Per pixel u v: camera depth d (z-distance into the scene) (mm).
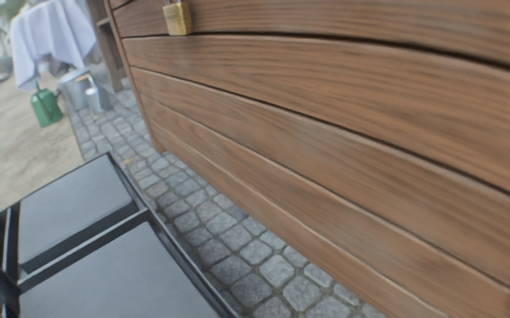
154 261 348
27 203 526
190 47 420
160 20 462
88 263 360
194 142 601
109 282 328
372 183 256
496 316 183
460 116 161
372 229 283
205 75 424
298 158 334
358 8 185
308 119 293
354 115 238
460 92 154
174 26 365
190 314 279
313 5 215
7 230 467
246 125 395
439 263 224
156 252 360
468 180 176
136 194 540
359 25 192
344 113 247
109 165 586
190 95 504
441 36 147
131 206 472
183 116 587
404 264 263
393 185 236
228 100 403
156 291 309
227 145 475
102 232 454
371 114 223
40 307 302
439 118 175
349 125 248
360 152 252
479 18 122
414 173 212
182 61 466
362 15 186
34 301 311
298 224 406
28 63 1825
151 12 478
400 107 198
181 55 459
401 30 168
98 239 413
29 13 1598
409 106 191
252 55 312
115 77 1716
